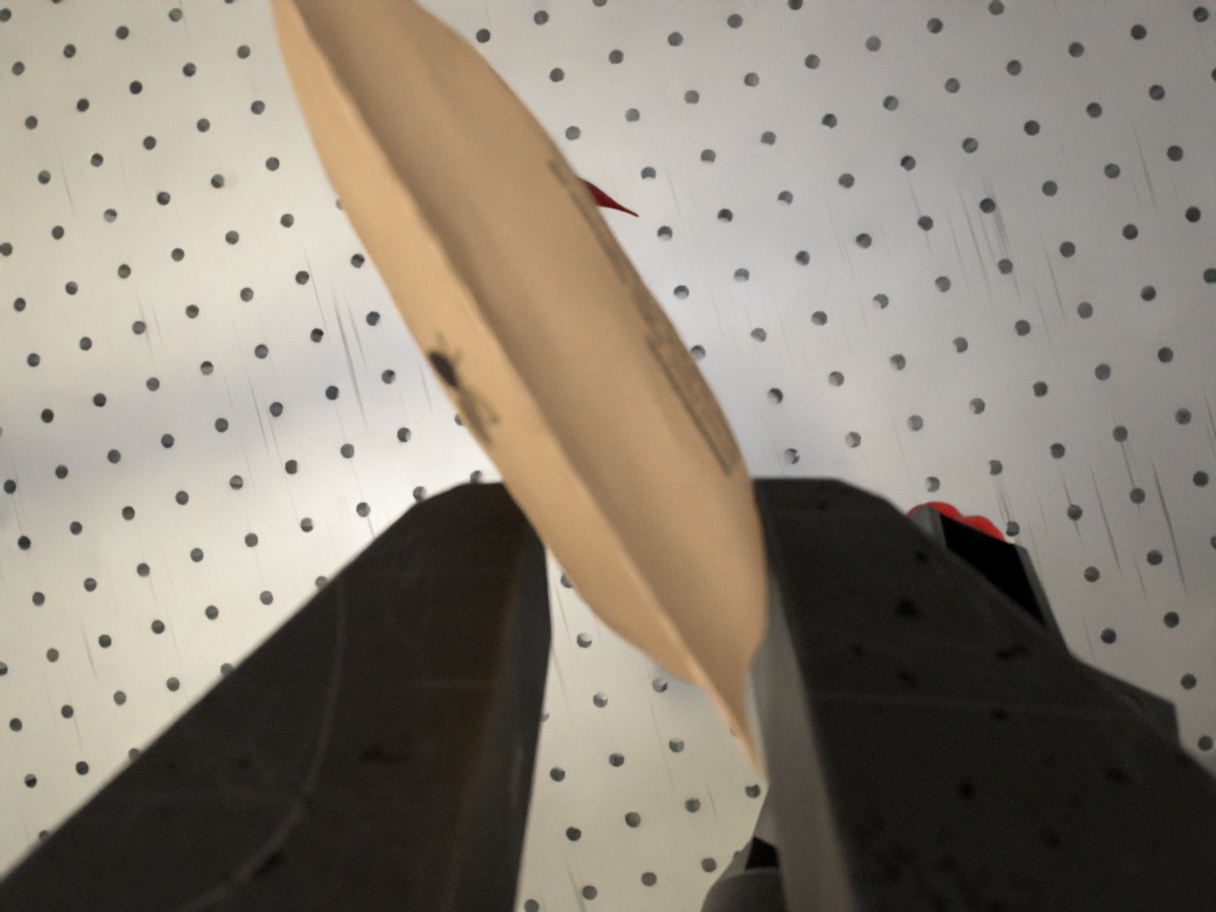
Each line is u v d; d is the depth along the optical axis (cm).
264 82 35.8
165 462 36.1
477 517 9.9
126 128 36.2
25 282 36.6
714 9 34.3
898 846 5.9
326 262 35.6
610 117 34.7
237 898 5.7
